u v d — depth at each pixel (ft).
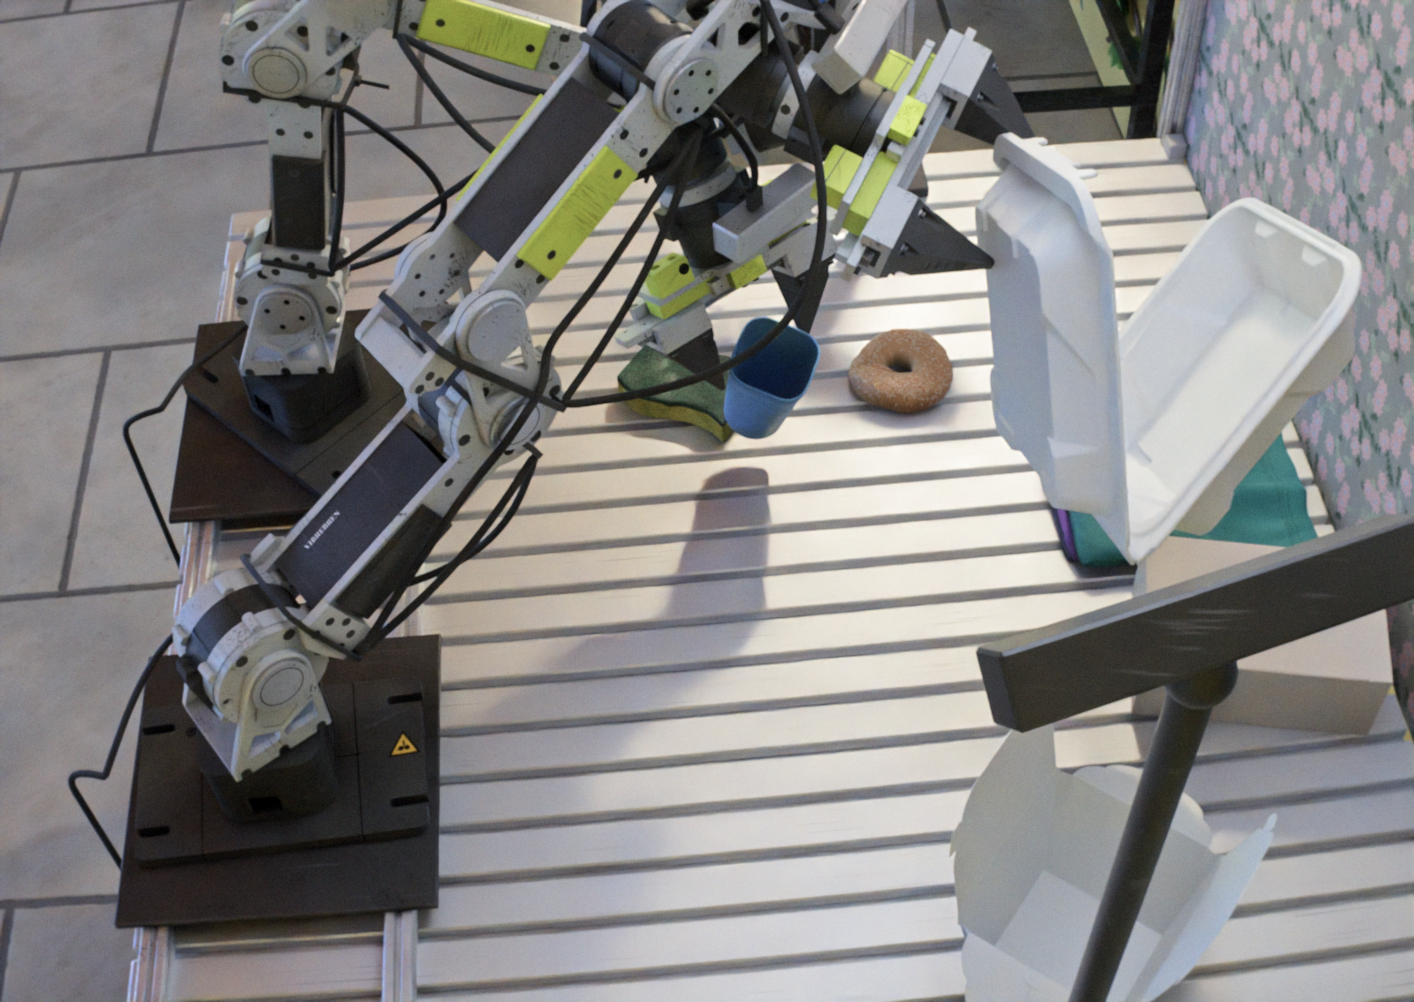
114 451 8.660
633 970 3.806
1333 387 4.436
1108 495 3.270
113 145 10.281
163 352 9.105
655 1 3.501
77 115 10.498
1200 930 3.315
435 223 4.370
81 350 9.144
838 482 4.698
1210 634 1.912
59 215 9.882
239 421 4.755
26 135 10.398
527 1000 3.763
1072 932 3.811
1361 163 4.115
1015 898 3.810
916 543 4.542
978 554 4.542
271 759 3.785
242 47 3.791
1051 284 3.159
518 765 4.156
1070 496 3.306
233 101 10.499
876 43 3.401
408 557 3.689
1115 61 9.534
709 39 3.394
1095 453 3.248
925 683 4.261
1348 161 4.194
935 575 4.473
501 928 3.896
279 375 4.563
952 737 4.191
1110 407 3.193
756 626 4.392
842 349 5.007
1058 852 3.863
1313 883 3.856
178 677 4.249
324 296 4.370
